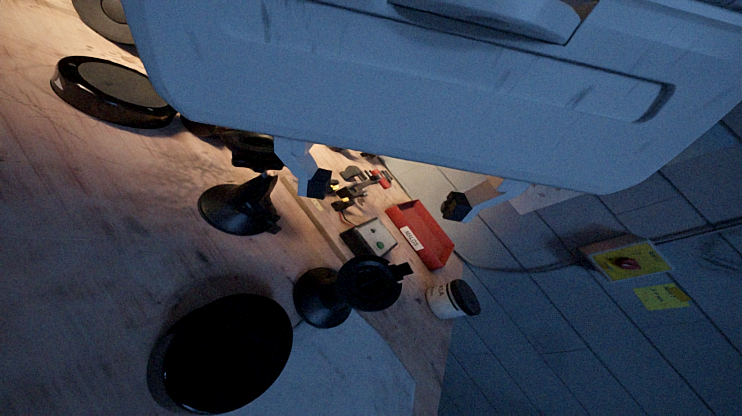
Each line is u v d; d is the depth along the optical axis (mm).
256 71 79
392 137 93
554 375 697
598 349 641
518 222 659
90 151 189
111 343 136
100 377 126
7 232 134
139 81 232
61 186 163
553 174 102
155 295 163
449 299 401
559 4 56
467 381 808
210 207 223
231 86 83
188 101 87
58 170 168
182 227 204
